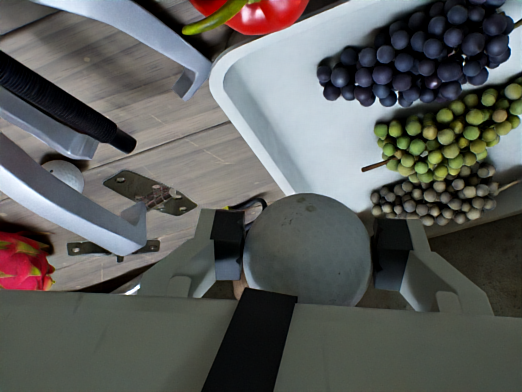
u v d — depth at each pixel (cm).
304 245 15.2
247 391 10.2
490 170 56.9
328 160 54.6
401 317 12.6
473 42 35.5
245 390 10.2
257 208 62.0
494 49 36.1
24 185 29.4
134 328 12.2
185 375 11.3
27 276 54.8
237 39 36.7
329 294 15.3
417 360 11.6
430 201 56.8
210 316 12.5
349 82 41.9
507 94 46.6
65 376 11.2
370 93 40.4
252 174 55.5
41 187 30.2
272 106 46.0
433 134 46.5
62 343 11.9
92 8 32.7
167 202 57.4
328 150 53.1
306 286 15.2
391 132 47.9
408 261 16.0
